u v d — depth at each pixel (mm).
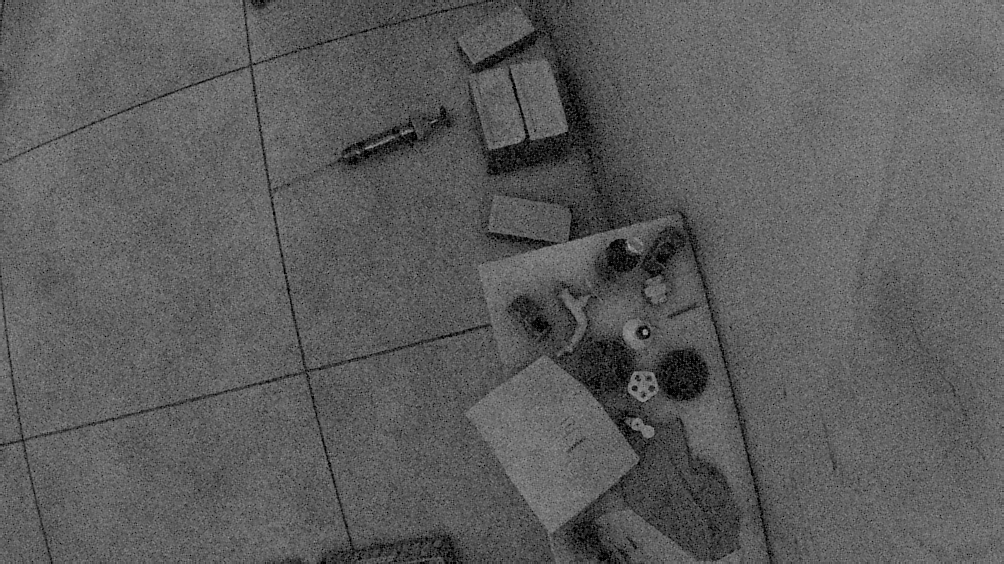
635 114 1259
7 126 1820
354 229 1766
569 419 1028
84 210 1774
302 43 1850
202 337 1720
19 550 1614
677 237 1000
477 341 1723
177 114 1818
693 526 1044
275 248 1757
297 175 1788
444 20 1860
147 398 1693
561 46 1728
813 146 646
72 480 1654
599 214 1774
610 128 1478
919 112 456
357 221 1769
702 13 817
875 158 539
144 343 1716
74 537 1628
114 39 1861
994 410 435
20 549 1615
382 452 1679
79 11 1882
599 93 1484
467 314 1733
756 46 702
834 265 666
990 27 347
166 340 1718
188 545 1634
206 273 1747
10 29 1878
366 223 1768
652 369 1099
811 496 844
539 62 1600
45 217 1771
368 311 1733
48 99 1832
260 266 1750
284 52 1846
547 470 1010
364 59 1840
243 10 1871
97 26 1870
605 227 1769
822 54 574
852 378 676
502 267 1124
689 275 1123
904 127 482
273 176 1788
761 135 762
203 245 1758
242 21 1864
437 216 1771
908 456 580
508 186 1784
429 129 1760
